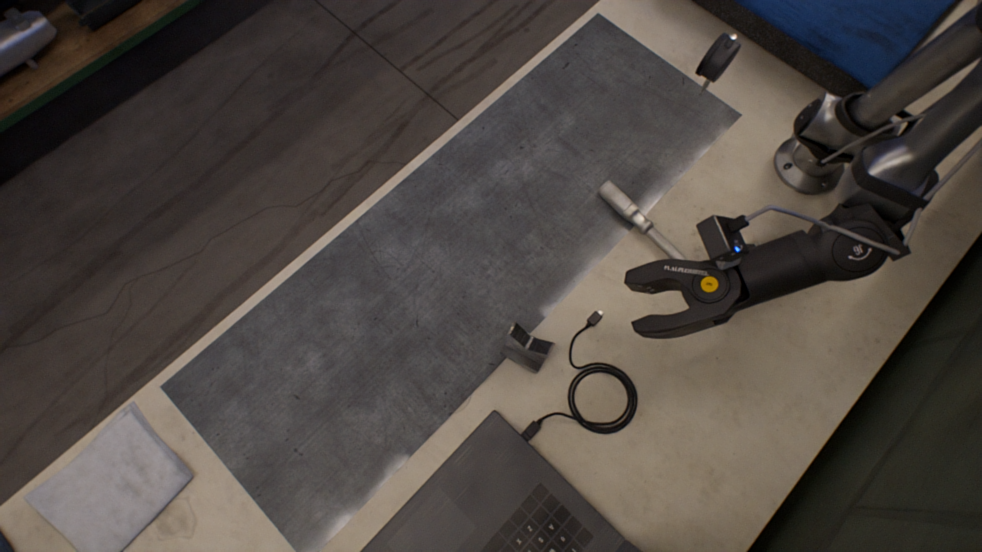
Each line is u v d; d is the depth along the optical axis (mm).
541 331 797
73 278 1771
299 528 704
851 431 765
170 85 2031
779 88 947
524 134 910
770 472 733
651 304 812
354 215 858
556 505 699
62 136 1952
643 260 836
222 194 1879
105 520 700
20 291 1754
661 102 934
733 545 703
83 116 1981
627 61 963
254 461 731
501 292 815
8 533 702
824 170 845
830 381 775
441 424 749
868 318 807
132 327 1717
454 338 790
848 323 805
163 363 1679
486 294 814
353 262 830
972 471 518
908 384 735
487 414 756
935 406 645
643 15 1001
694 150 902
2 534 699
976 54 560
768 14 889
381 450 737
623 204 838
